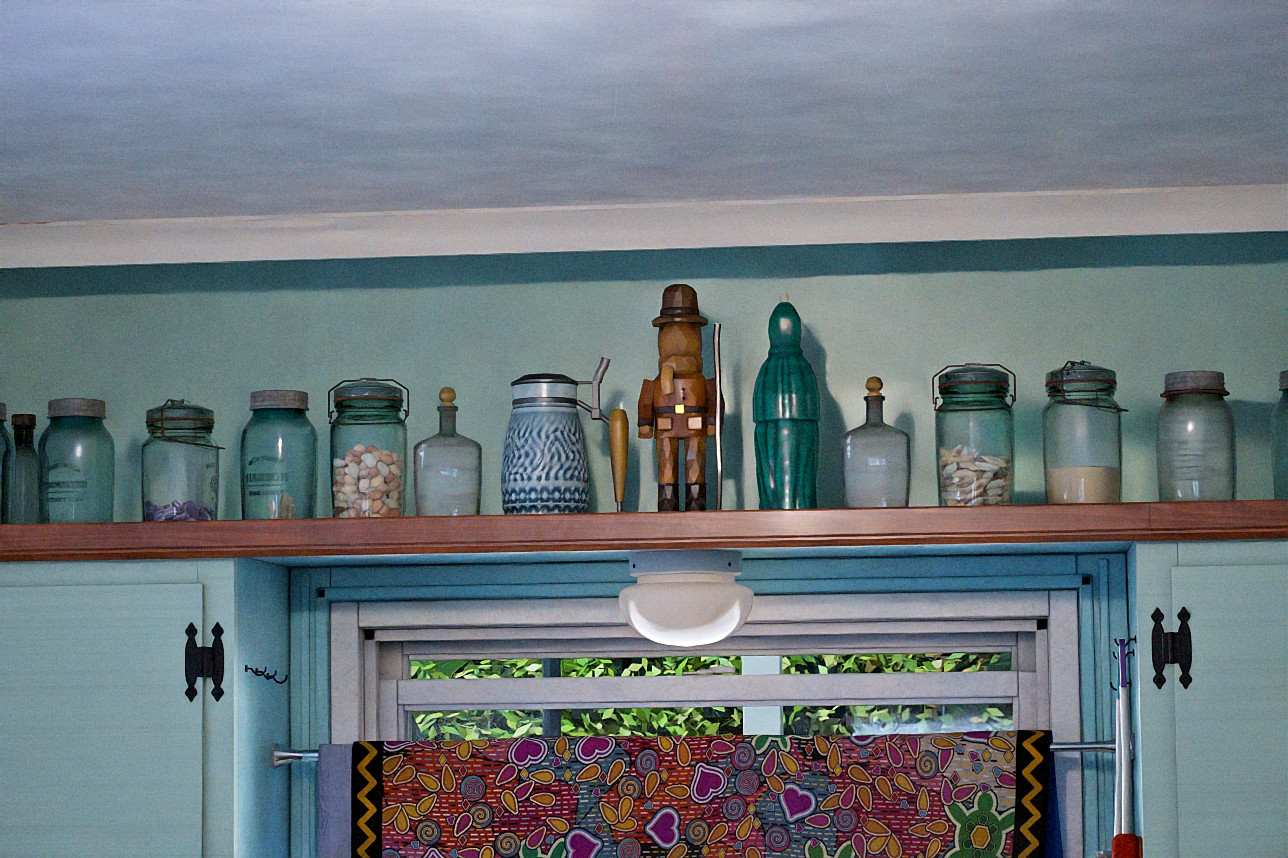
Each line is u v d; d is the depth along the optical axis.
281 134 3.444
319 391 4.297
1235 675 3.806
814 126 3.434
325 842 4.117
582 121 3.391
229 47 3.008
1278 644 3.803
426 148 3.536
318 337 4.304
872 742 4.054
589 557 4.134
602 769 4.074
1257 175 3.771
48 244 4.023
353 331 4.299
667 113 3.353
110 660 3.967
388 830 4.109
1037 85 3.229
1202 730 3.804
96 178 3.701
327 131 3.430
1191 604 3.819
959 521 3.846
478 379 4.273
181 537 3.957
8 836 3.962
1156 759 3.817
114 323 4.339
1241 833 3.788
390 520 3.928
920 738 4.050
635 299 4.258
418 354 4.285
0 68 3.089
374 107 3.302
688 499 3.934
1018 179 3.779
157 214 3.959
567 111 3.336
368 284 4.302
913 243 4.221
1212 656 3.811
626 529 3.893
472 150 3.552
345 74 3.136
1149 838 3.810
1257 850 3.784
